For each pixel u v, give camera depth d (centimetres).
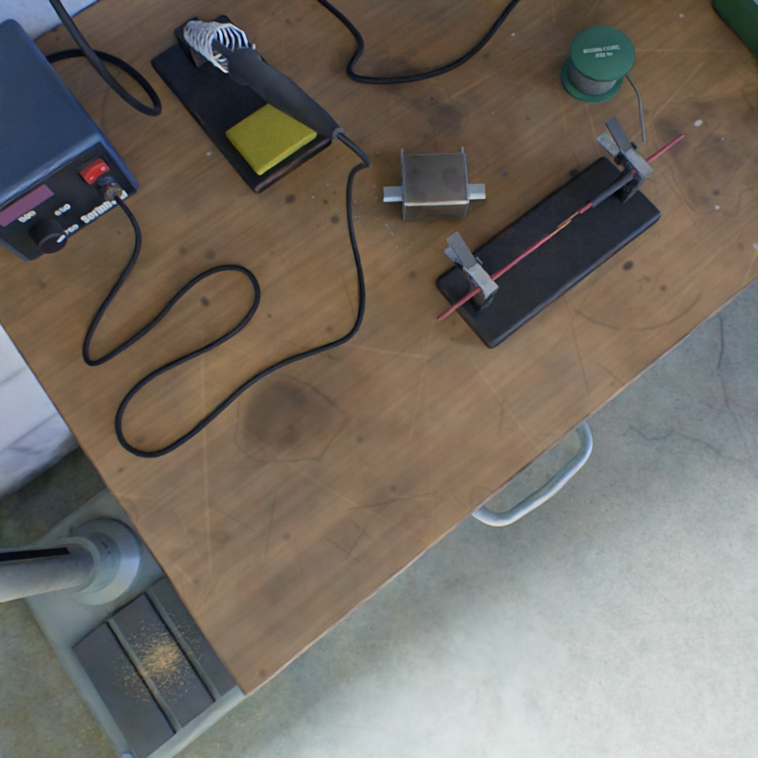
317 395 48.0
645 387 137.1
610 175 50.6
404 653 124.7
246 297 50.0
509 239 49.4
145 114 49.9
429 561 128.9
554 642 124.9
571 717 121.6
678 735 120.6
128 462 46.9
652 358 48.3
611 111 53.7
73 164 44.5
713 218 51.1
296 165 52.0
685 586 127.1
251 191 52.2
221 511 46.0
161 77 54.1
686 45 55.2
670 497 131.4
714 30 55.5
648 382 137.4
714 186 51.8
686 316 49.1
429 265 50.4
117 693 115.0
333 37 55.8
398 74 54.8
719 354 138.7
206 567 45.0
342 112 54.0
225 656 43.6
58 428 122.3
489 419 47.4
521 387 47.9
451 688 123.1
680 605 126.2
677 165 52.3
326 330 49.2
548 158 52.6
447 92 54.3
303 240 51.1
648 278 49.9
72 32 41.1
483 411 47.5
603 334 48.9
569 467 55.2
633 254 50.4
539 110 53.8
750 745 120.0
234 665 43.4
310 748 120.8
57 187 45.2
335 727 121.7
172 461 46.9
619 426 135.1
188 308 49.8
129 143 53.5
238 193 52.2
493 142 53.1
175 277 50.5
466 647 124.8
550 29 55.8
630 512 130.7
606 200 50.1
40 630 126.6
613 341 48.7
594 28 52.2
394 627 125.9
